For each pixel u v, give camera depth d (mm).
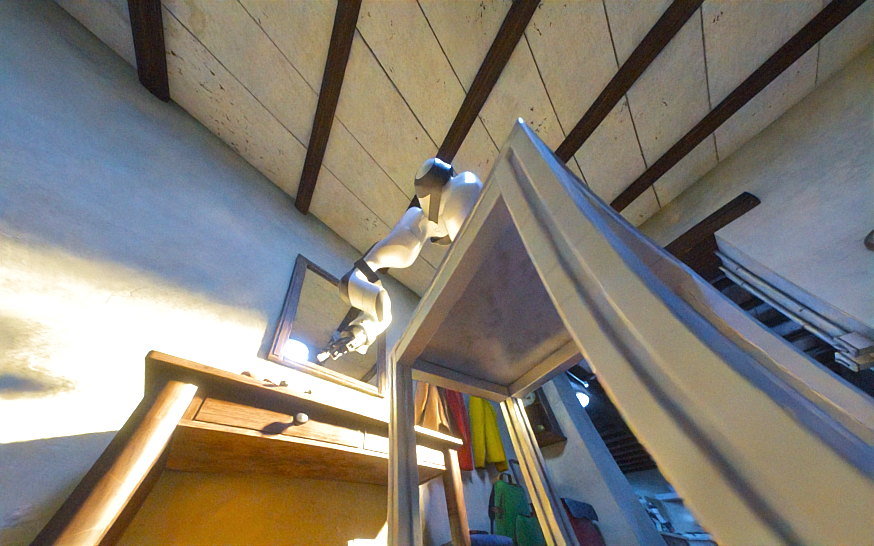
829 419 328
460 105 1496
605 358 163
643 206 1974
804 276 1452
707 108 1666
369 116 1496
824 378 335
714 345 130
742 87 1610
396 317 1897
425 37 1352
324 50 1361
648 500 7122
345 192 1716
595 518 1570
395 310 1934
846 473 101
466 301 469
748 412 117
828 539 106
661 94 1589
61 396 737
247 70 1401
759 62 1584
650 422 139
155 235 1075
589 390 3521
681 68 1540
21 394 710
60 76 1177
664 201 1973
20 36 1163
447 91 1460
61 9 1329
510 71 1443
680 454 129
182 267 1072
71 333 805
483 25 1349
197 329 986
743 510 114
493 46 1354
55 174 990
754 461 114
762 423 114
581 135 1583
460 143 1536
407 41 1355
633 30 1427
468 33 1357
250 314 1143
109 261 944
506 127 1572
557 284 207
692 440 127
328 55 1331
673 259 455
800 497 106
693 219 1842
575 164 1734
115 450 483
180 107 1485
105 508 452
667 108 1632
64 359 772
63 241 906
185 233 1153
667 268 423
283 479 912
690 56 1518
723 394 123
